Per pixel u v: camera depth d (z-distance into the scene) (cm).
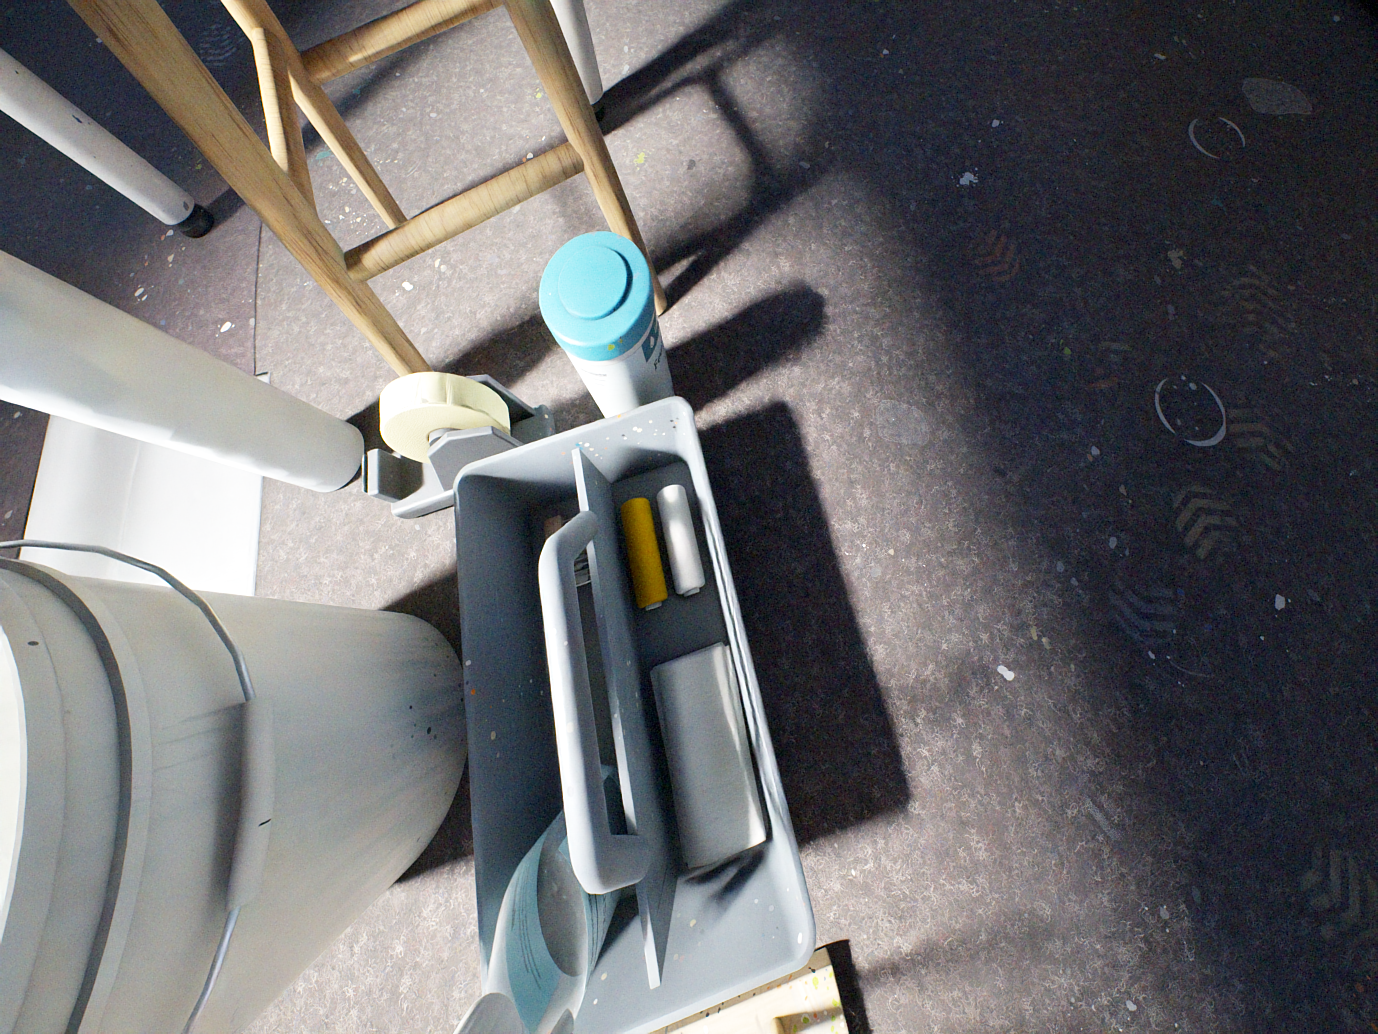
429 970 30.6
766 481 39.9
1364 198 46.3
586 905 21.2
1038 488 38.8
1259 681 33.8
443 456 32.5
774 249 47.4
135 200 45.8
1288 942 29.3
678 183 50.6
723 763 31.5
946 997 29.2
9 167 55.7
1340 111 49.9
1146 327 42.9
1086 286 44.5
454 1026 29.7
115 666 15.1
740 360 43.6
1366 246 44.6
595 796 18.4
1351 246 44.7
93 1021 12.6
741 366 43.4
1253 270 44.3
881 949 30.0
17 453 43.7
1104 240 46.1
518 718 30.4
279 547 39.9
